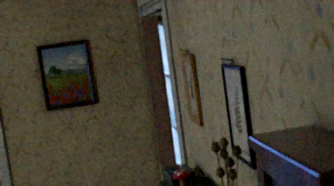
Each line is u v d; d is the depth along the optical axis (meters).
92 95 3.868
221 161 1.962
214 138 2.022
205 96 2.071
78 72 3.850
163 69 2.876
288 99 1.203
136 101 3.936
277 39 1.216
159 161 3.884
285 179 0.911
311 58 1.048
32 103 3.831
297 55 1.115
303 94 1.114
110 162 3.946
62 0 3.802
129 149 3.958
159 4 2.861
